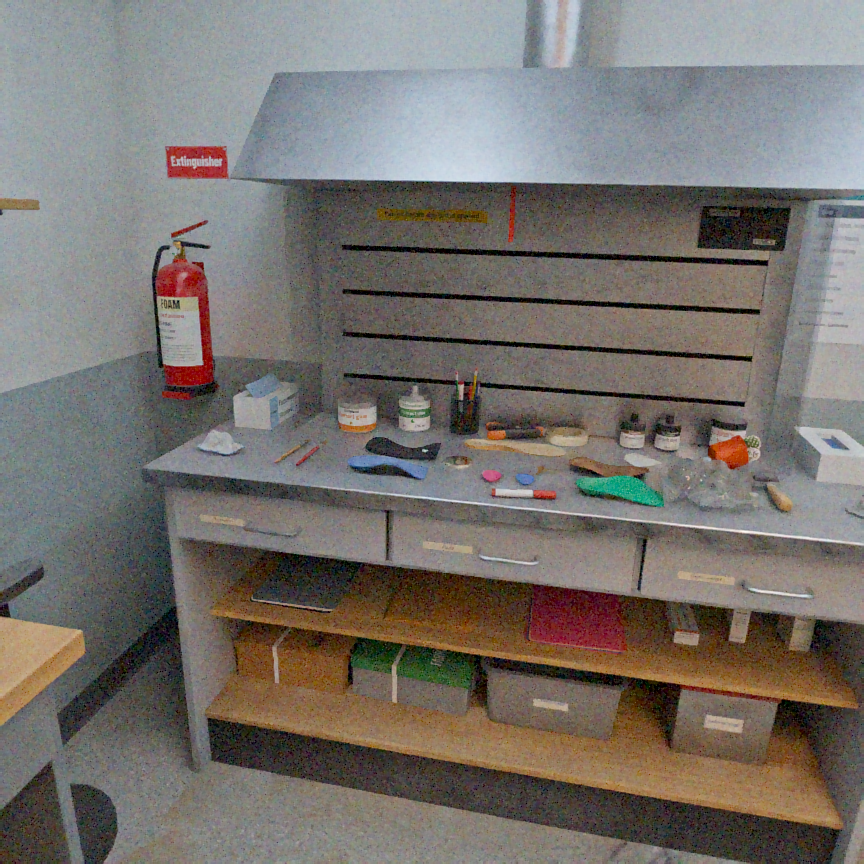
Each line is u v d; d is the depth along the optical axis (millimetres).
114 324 2016
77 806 1696
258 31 1828
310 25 1797
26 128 1633
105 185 1925
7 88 1568
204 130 1937
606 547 1390
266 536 1553
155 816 1710
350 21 1774
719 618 1833
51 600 1855
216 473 1509
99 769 1851
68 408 1858
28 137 1641
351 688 1937
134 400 2142
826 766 1652
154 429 2261
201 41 1866
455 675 1812
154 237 2063
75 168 1804
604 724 1746
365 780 1795
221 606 1827
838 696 1532
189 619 1715
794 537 1275
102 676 2093
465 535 1448
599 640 1702
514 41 1708
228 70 1874
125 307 2059
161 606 2390
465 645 1688
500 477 1521
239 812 1731
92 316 1920
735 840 1612
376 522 1484
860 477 1538
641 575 1404
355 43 1787
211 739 1868
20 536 1727
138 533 2222
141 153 1995
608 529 1346
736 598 1364
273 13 1807
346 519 1497
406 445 1734
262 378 1922
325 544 1527
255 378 2130
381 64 1789
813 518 1356
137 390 2153
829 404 1802
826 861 1577
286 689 1925
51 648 917
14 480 1693
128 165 2014
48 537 1824
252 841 1650
